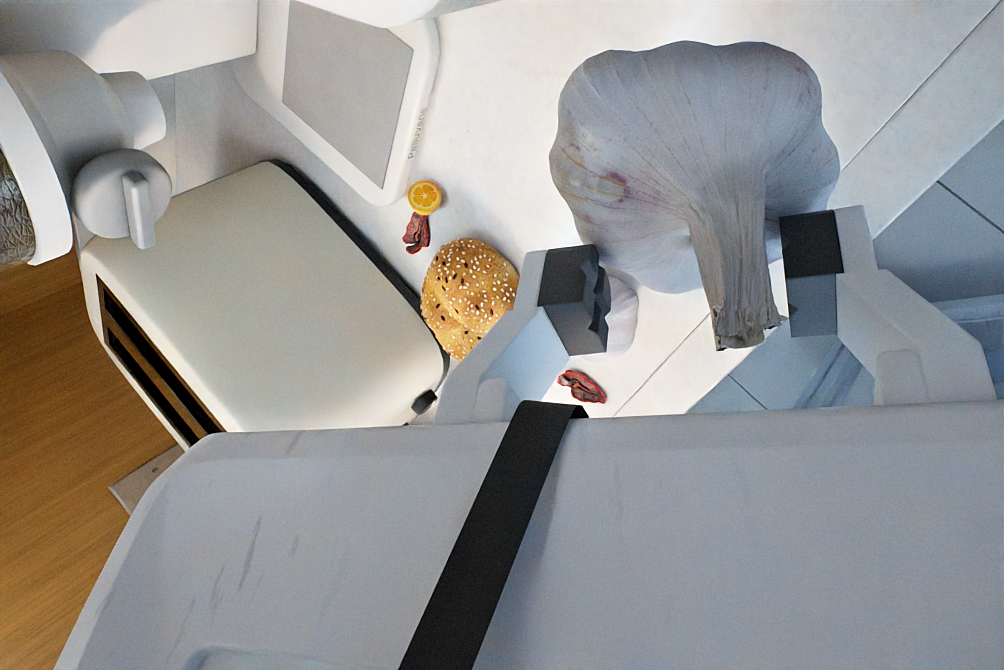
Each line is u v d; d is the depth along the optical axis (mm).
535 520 97
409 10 188
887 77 297
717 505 88
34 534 638
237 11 507
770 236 134
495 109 445
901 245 1189
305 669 99
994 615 71
